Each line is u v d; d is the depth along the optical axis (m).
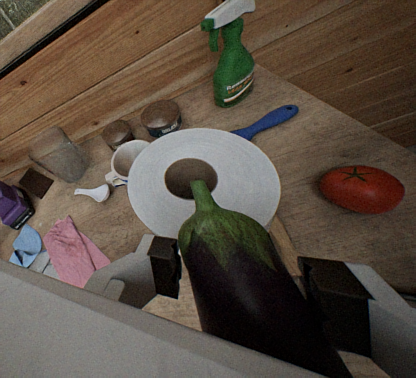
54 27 0.446
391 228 0.246
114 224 0.440
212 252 0.069
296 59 0.520
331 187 0.263
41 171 0.698
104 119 0.615
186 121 0.499
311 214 0.289
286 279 0.062
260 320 0.057
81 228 0.478
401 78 0.593
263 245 0.066
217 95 0.448
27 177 0.709
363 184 0.241
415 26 0.484
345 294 0.051
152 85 0.543
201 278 0.070
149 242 0.088
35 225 0.563
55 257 0.439
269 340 0.054
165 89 0.555
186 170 0.215
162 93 0.564
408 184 0.259
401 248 0.234
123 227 0.425
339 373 0.050
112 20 0.421
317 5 0.432
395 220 0.248
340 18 0.455
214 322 0.064
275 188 0.148
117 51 0.469
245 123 0.417
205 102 0.502
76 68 0.490
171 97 0.575
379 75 0.579
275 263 0.064
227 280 0.064
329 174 0.273
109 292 0.064
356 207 0.247
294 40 0.483
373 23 0.469
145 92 0.557
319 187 0.284
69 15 0.432
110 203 0.476
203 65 0.512
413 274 0.220
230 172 0.170
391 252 0.236
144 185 0.205
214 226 0.072
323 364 0.050
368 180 0.241
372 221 0.256
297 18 0.448
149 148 0.230
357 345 0.052
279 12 0.436
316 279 0.056
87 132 0.649
